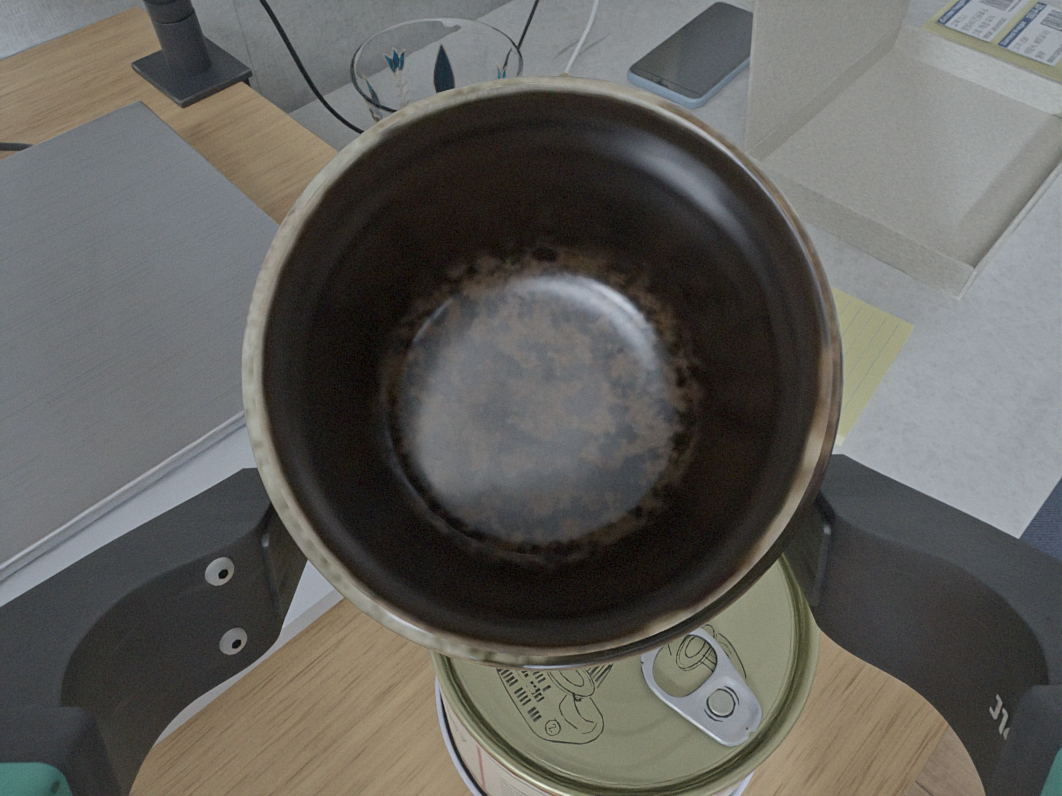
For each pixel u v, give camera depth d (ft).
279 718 0.842
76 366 0.949
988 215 1.885
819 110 2.111
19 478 0.859
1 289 1.021
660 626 0.374
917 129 2.079
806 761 0.820
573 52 2.297
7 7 1.566
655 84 2.159
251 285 1.027
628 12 2.428
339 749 0.825
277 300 0.395
